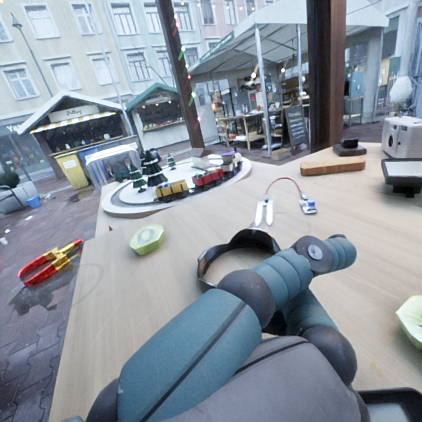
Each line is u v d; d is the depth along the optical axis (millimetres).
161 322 143
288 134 3842
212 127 6914
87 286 195
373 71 4854
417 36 3410
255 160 3913
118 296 174
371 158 356
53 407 104
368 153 384
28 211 4137
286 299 60
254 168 787
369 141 3620
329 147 491
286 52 6333
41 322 1275
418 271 135
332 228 200
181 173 879
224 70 6421
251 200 297
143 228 263
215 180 627
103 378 114
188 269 190
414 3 1544
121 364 120
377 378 89
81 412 100
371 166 322
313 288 143
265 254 187
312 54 430
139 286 181
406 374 88
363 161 311
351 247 74
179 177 824
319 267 65
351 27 4673
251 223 240
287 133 3816
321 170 329
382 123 4926
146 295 170
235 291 54
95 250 257
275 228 221
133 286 183
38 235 2729
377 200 228
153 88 8261
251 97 5200
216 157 1034
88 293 185
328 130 473
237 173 736
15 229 3205
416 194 221
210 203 317
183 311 51
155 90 8260
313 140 520
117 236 280
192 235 243
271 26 4954
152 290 174
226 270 178
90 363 124
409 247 156
